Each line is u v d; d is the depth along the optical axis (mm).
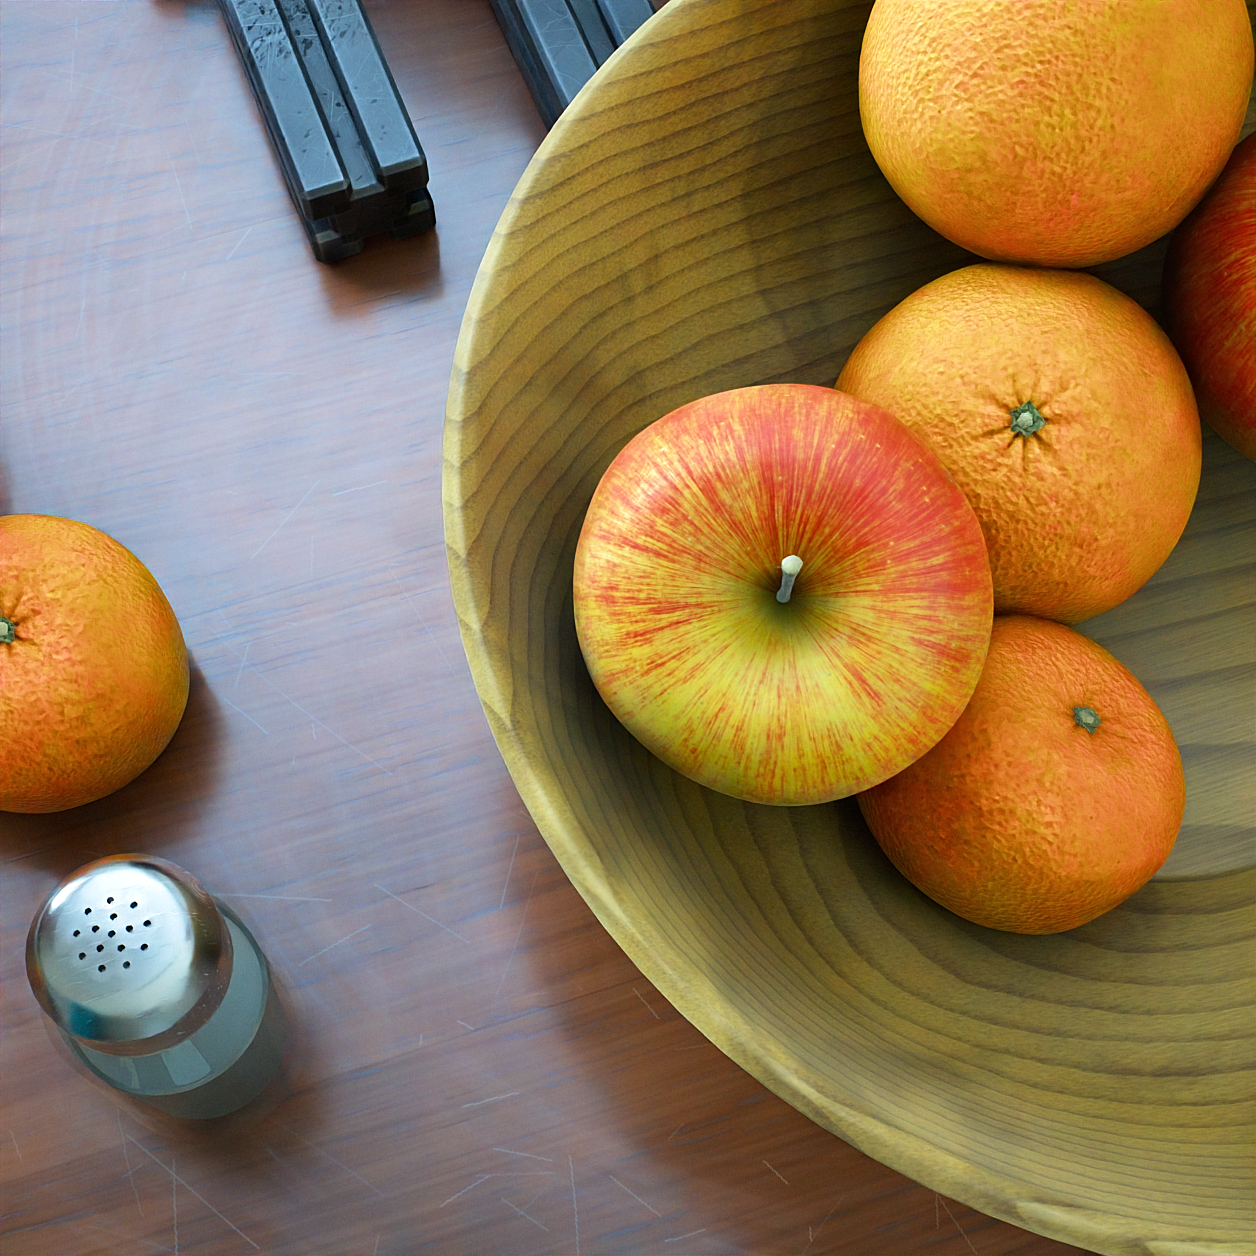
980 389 410
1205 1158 378
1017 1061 400
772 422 361
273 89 502
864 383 426
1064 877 397
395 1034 447
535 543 406
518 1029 447
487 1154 437
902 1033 396
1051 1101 391
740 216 459
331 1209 433
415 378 507
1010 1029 407
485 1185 435
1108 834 397
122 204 526
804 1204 433
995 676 404
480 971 452
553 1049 445
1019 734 397
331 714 474
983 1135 362
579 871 361
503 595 388
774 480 357
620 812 387
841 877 423
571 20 509
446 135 533
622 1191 434
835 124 464
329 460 499
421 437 501
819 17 448
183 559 489
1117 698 415
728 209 457
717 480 357
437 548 490
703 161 447
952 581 358
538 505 411
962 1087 385
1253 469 485
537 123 534
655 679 362
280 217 524
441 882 459
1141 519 414
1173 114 398
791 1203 433
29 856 462
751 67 445
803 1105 346
